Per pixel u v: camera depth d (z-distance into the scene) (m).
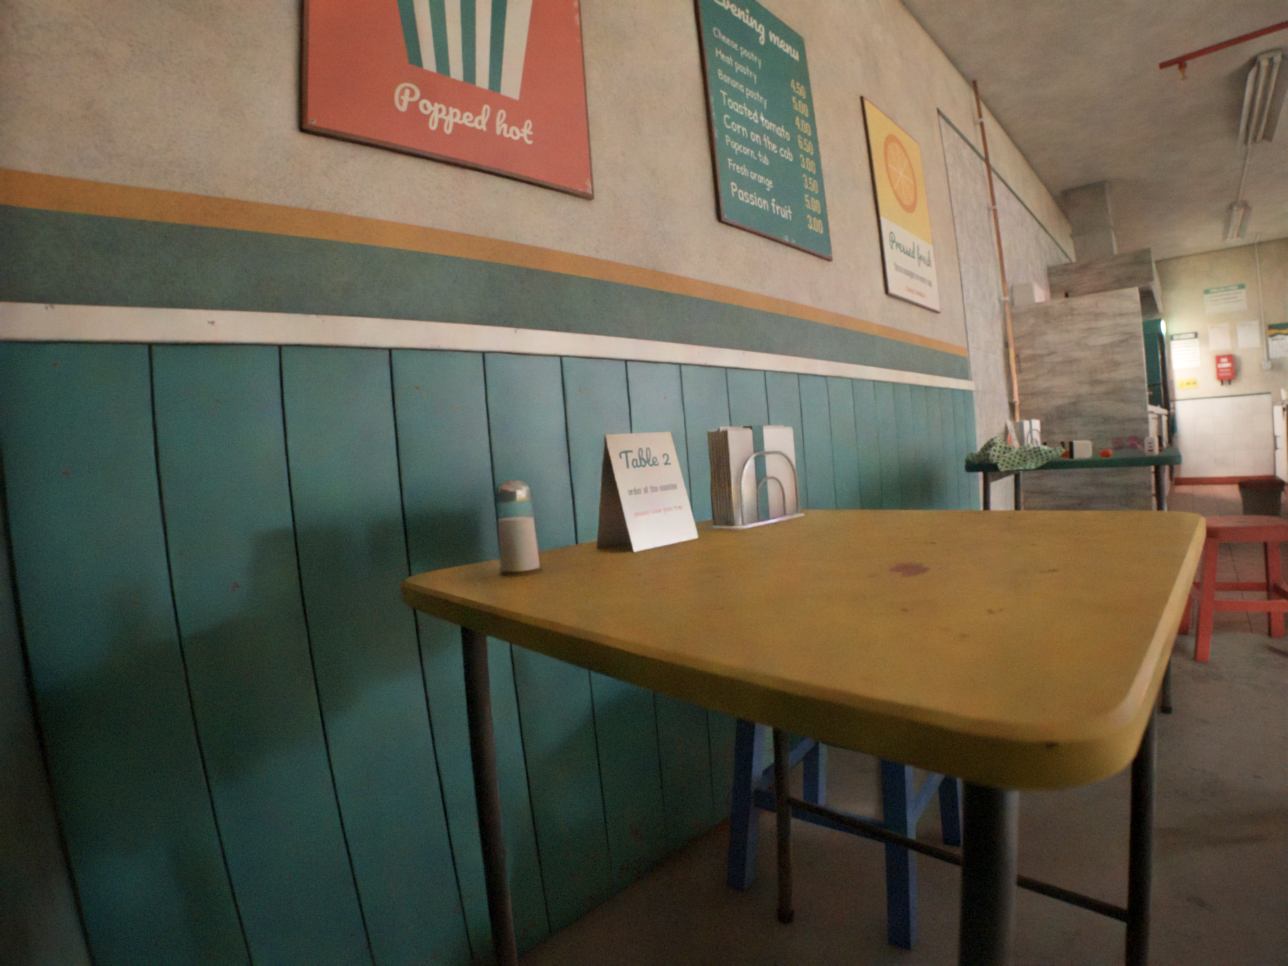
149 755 0.611
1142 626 0.267
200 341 0.659
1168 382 6.168
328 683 0.765
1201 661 1.789
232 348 0.691
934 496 2.249
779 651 0.300
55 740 0.549
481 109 0.937
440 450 0.891
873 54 2.109
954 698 0.222
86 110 0.577
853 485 1.780
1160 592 0.316
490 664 0.940
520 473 0.989
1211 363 6.293
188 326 0.649
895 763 0.907
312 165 0.764
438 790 0.867
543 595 0.478
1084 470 3.058
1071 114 3.329
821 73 1.794
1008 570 0.416
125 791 0.591
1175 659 1.852
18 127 0.535
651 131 1.236
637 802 1.150
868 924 0.958
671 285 1.265
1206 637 1.783
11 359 0.532
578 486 1.071
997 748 0.195
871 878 1.077
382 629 0.822
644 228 1.215
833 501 1.693
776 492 0.843
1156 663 0.232
